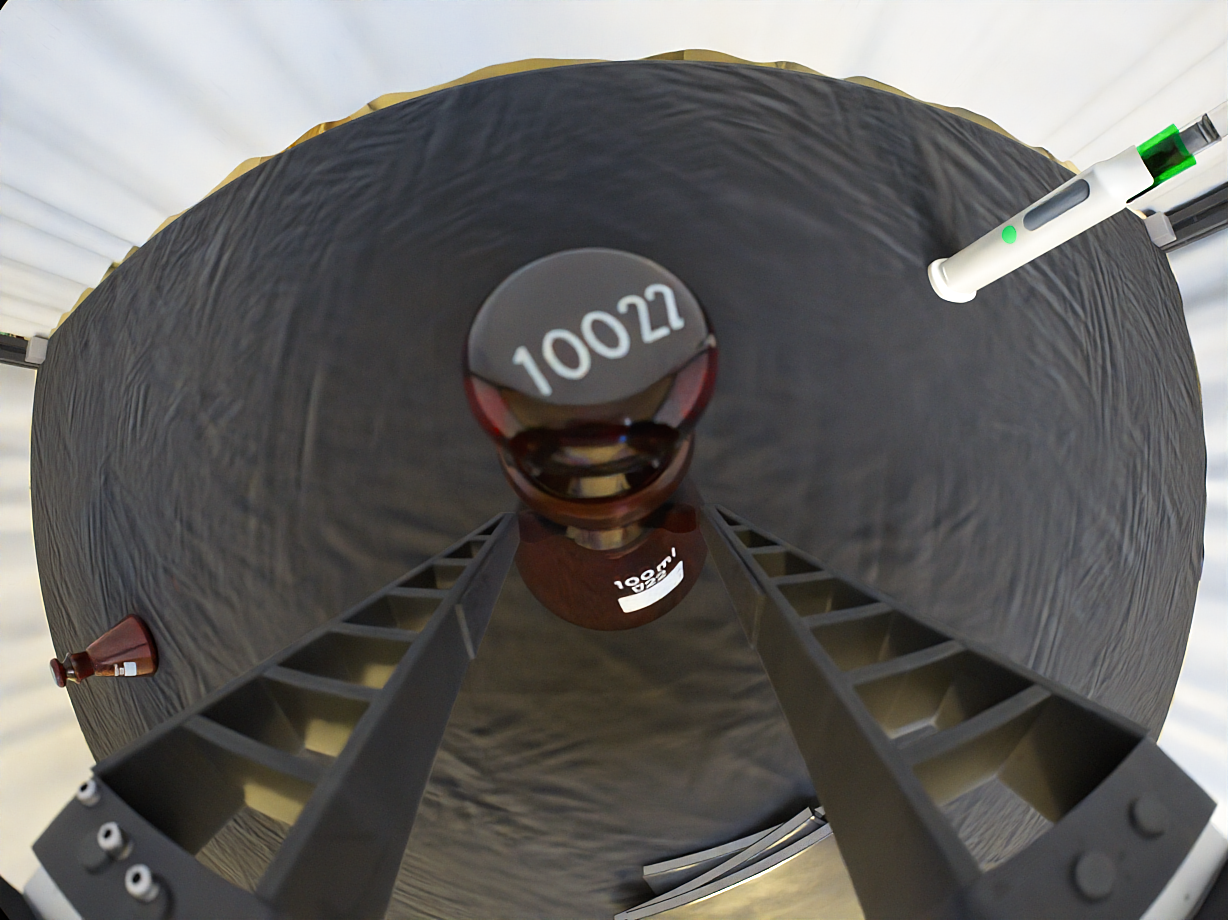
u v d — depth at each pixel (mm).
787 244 194
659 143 196
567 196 195
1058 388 191
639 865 183
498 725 187
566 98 198
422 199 196
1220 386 154
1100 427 190
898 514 189
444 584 71
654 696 187
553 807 185
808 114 197
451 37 163
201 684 187
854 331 192
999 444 190
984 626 186
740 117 197
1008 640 186
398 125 199
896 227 194
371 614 54
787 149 196
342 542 190
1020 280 193
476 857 183
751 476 190
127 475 192
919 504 189
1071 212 87
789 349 192
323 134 200
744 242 194
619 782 185
